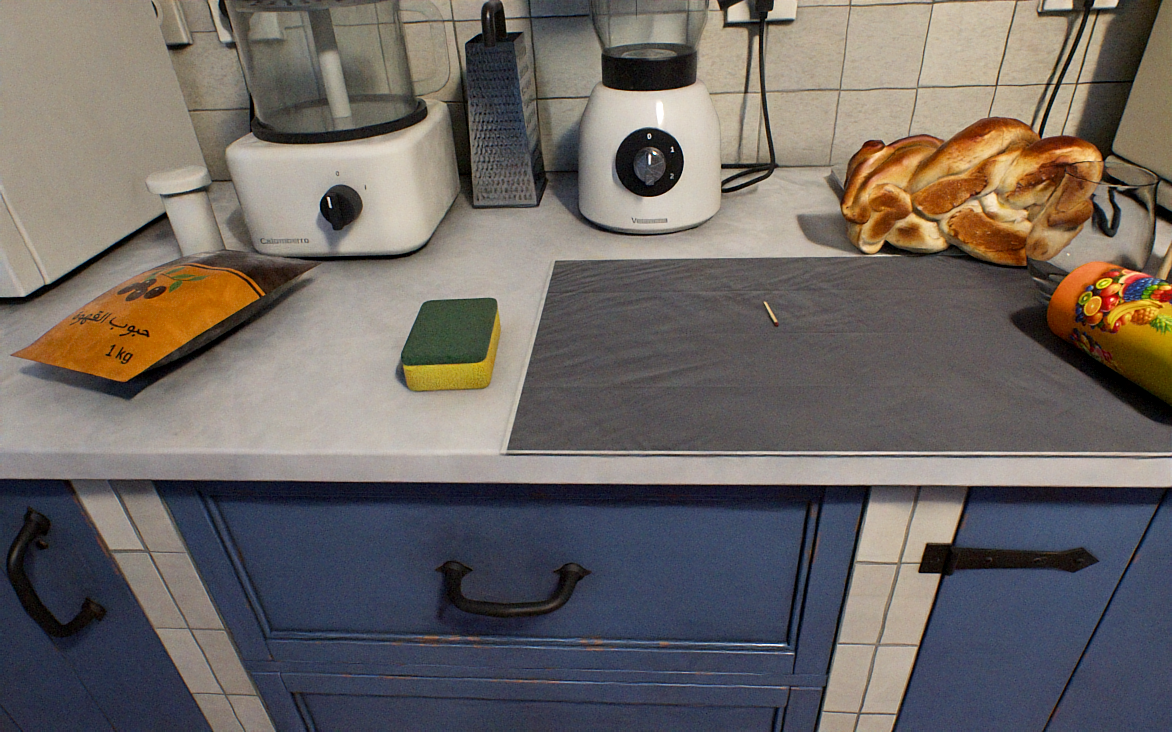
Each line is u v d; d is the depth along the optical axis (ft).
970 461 1.523
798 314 2.046
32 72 2.290
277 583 2.030
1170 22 2.494
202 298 1.932
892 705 2.130
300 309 2.218
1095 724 2.124
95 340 1.804
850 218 2.268
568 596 1.853
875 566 1.822
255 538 1.935
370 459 1.615
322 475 1.649
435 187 2.616
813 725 2.206
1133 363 1.592
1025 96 3.018
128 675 2.273
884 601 1.889
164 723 2.413
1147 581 1.797
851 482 1.572
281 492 1.814
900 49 2.949
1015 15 2.858
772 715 2.234
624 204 2.524
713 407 1.681
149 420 1.740
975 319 1.981
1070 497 1.667
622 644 2.062
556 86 3.105
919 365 1.796
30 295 2.393
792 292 2.163
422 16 2.983
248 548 1.958
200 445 1.646
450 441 1.622
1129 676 1.998
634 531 1.838
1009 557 1.770
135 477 1.688
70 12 2.443
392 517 1.861
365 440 1.638
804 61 2.994
